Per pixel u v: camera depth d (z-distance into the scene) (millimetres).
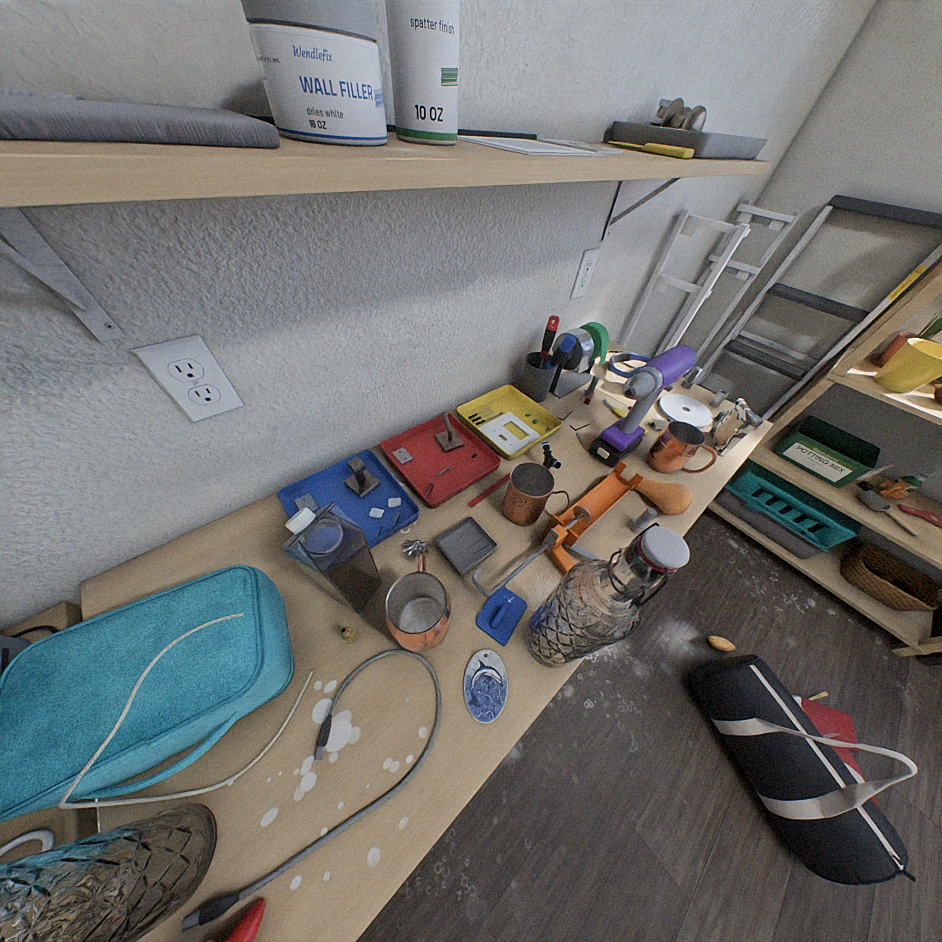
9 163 144
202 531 553
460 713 418
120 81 256
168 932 295
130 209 298
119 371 364
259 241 371
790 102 953
